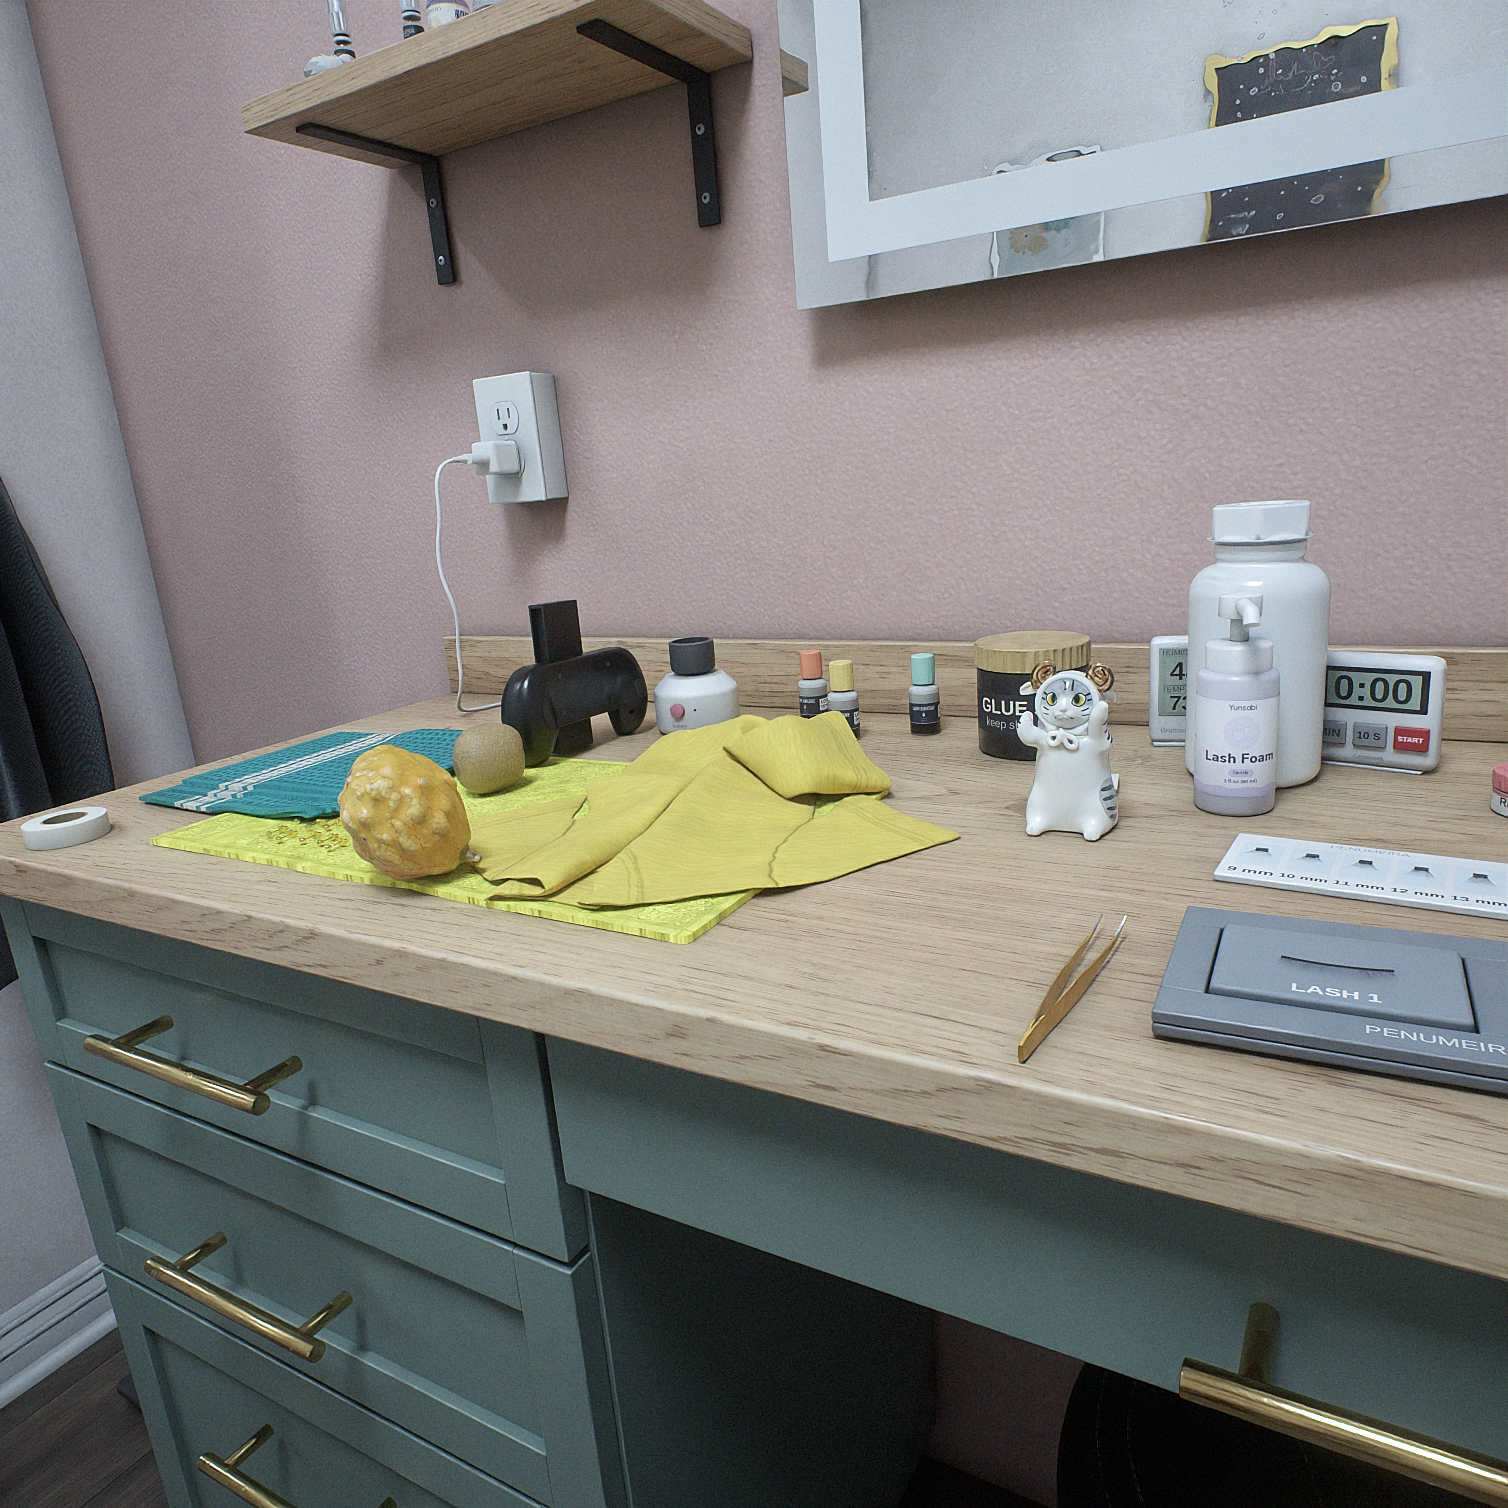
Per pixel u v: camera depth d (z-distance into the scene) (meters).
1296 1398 0.318
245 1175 0.687
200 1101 0.691
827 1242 0.448
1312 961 0.388
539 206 0.947
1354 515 0.697
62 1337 1.335
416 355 1.064
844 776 0.646
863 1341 0.877
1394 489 0.682
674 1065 0.435
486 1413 0.628
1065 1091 0.350
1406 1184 0.301
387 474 1.127
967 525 0.828
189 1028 0.689
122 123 1.190
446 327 1.035
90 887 0.644
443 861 0.561
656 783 0.647
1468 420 0.654
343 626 1.226
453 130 0.916
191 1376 0.832
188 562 1.341
